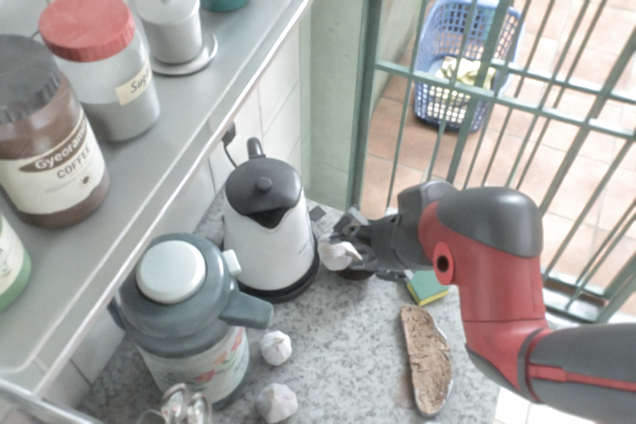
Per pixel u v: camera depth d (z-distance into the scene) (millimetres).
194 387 898
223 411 990
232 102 681
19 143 493
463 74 2475
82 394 990
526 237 642
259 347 1050
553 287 2070
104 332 987
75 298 511
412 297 1106
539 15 2851
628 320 2003
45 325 531
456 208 675
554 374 549
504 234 638
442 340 1044
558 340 559
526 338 593
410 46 2732
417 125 2471
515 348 609
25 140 493
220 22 755
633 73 2641
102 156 635
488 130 2459
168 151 640
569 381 530
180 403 851
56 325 498
